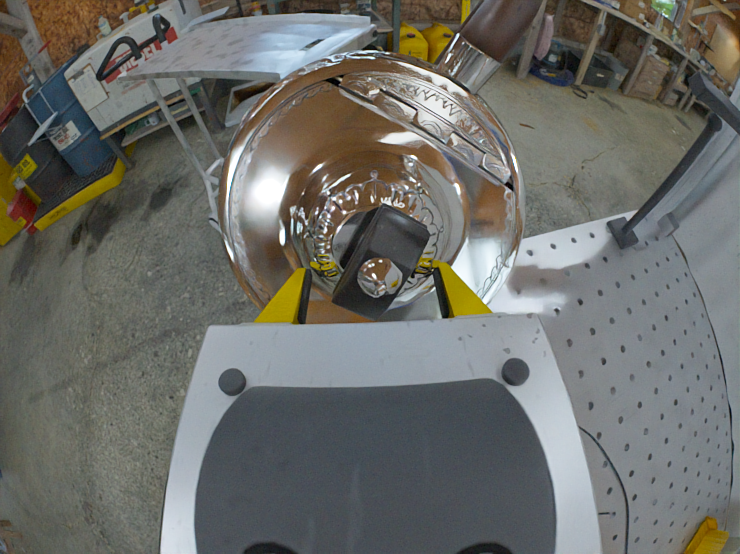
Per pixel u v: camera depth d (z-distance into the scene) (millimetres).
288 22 609
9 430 804
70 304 1258
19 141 930
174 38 1072
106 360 1122
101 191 1621
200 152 1697
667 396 316
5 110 657
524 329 64
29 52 654
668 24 1447
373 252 80
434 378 57
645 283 406
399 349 62
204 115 1899
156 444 969
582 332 379
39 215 1467
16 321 1198
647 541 201
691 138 1978
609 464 289
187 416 51
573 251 436
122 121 1368
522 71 1963
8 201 1269
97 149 1474
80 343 1155
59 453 853
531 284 414
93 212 1565
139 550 700
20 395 956
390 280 80
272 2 1117
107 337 1175
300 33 556
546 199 1450
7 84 689
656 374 336
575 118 1814
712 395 292
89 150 1418
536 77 2071
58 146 1212
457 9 1855
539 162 1573
